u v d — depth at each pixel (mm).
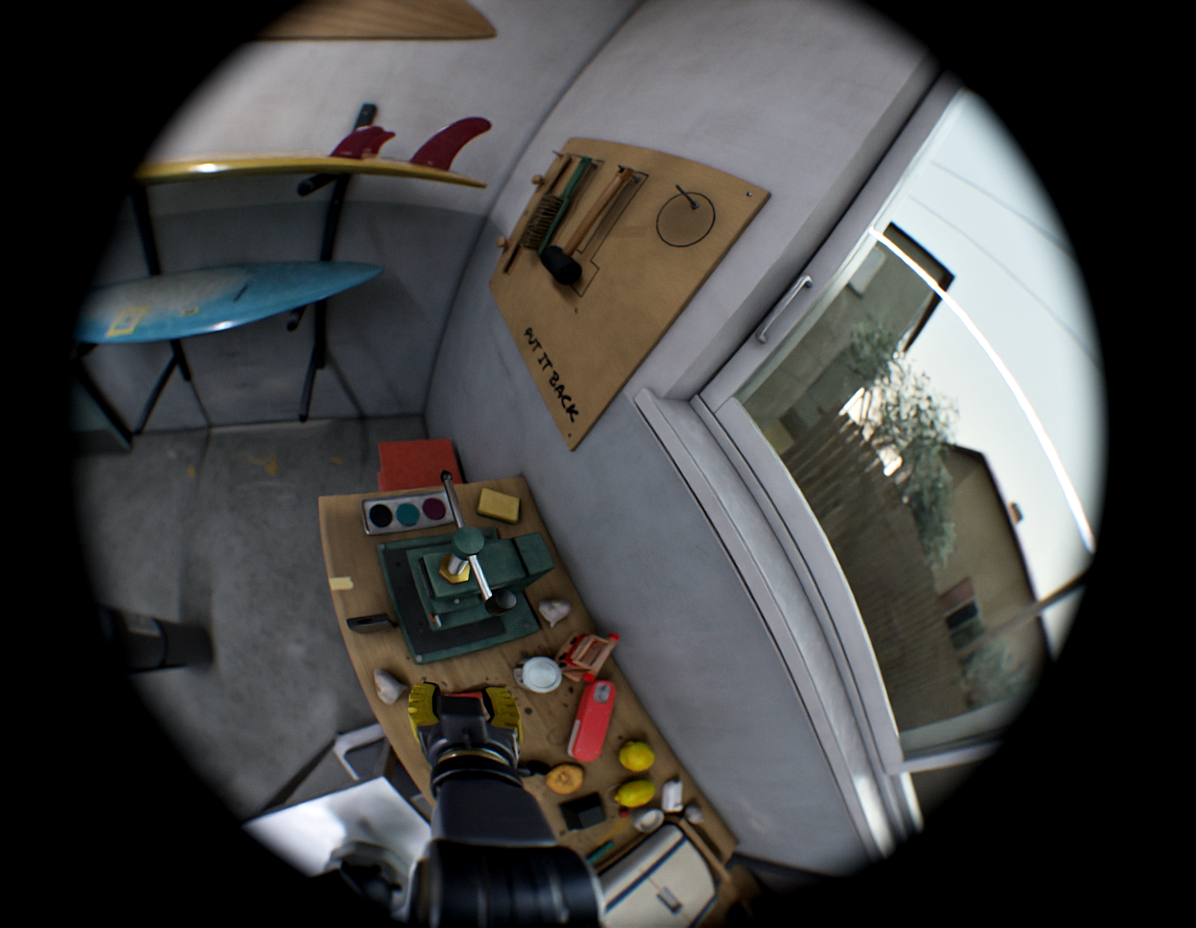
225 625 402
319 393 1274
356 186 623
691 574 453
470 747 82
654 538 512
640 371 522
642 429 526
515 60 427
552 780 302
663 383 488
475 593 416
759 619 350
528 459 818
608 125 500
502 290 893
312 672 595
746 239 340
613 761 382
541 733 396
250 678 347
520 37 331
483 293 1046
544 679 455
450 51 303
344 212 682
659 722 478
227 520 684
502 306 891
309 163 250
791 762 207
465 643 462
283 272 557
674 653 468
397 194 763
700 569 440
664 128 387
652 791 290
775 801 177
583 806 254
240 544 688
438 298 1295
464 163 791
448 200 909
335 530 476
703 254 389
